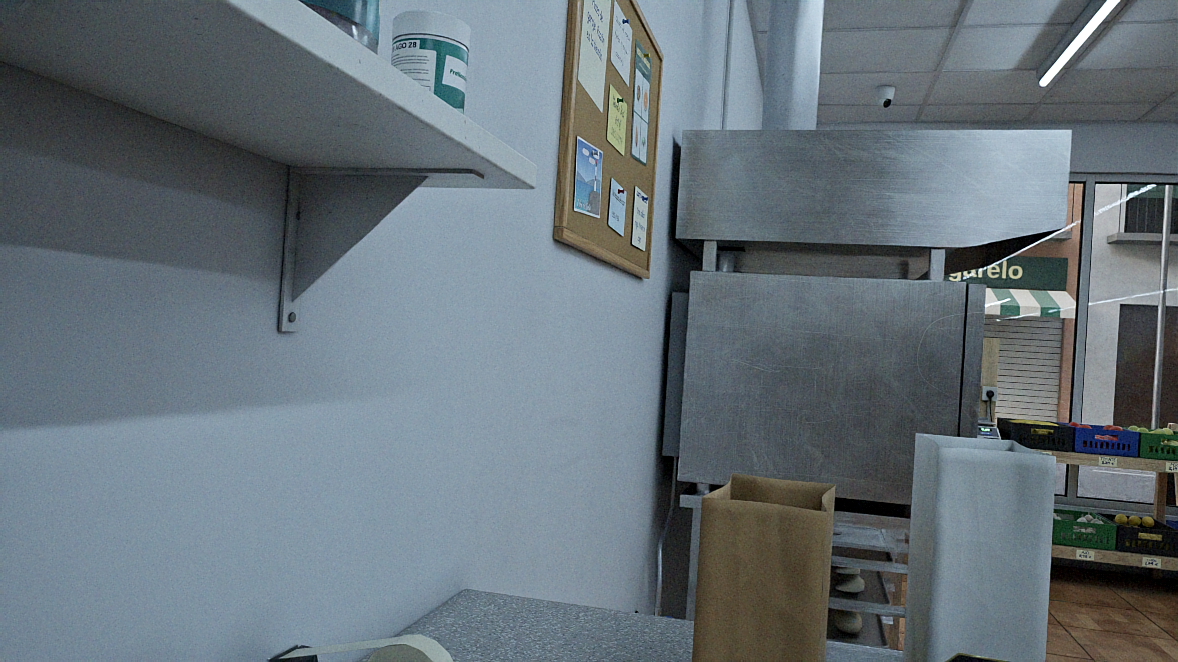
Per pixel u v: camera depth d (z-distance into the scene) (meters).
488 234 0.953
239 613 0.567
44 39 0.342
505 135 0.986
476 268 0.926
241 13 0.300
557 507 1.288
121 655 0.469
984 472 0.590
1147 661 3.437
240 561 0.564
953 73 4.369
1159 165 4.953
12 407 0.396
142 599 0.482
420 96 0.433
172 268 0.489
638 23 1.581
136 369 0.467
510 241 1.023
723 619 0.618
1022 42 3.895
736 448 2.013
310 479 0.639
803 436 1.976
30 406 0.405
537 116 1.091
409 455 0.796
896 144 1.941
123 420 0.461
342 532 0.688
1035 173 1.869
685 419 2.044
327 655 0.677
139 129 0.459
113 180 0.445
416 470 0.812
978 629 0.587
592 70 1.290
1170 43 3.798
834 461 1.958
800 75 2.350
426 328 0.815
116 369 0.454
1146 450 4.538
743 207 2.023
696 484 2.079
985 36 3.853
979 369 1.887
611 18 1.386
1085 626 3.858
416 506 0.817
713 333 2.033
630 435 1.789
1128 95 4.538
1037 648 0.572
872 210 1.951
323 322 0.643
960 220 1.904
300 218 0.596
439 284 0.837
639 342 1.823
